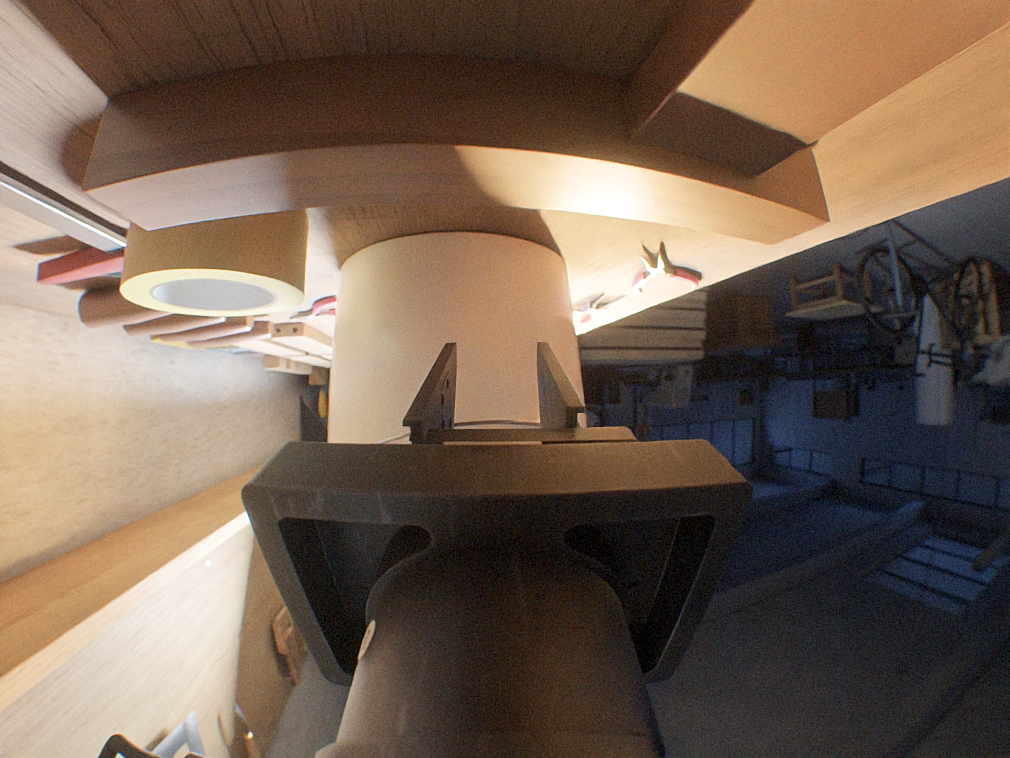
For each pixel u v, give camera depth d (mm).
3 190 82
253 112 87
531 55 100
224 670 547
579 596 60
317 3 70
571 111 106
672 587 83
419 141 97
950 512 5654
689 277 345
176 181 89
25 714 160
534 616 53
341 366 276
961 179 111
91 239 147
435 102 98
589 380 7211
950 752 1470
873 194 152
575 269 351
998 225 1208
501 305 257
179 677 415
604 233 262
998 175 97
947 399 2741
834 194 164
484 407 247
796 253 2350
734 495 64
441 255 251
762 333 3733
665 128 99
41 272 157
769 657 3658
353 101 93
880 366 4216
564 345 293
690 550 76
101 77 66
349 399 265
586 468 70
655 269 320
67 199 118
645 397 4708
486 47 96
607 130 108
